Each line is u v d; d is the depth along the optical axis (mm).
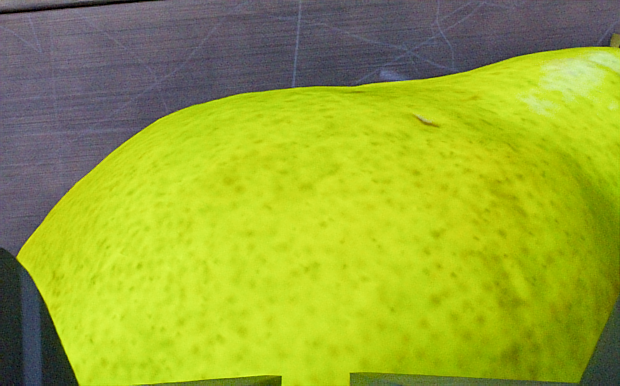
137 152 131
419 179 117
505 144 125
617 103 139
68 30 174
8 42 175
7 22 174
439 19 169
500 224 116
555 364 114
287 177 117
